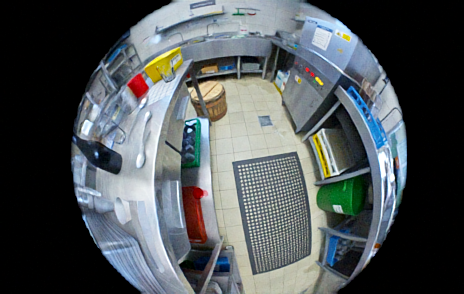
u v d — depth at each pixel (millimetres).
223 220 921
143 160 215
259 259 738
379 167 190
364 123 292
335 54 232
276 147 1194
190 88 1625
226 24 755
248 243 825
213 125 1294
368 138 280
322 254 650
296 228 859
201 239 653
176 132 378
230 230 884
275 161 1126
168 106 291
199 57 1059
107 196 155
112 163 158
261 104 1434
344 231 514
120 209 140
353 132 466
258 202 979
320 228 776
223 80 1681
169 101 296
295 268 631
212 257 447
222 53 1079
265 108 1406
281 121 1329
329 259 422
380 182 166
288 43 800
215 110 1131
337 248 434
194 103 993
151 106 295
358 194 533
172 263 129
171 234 208
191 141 905
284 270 641
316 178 1059
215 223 741
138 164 207
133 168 208
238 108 1397
